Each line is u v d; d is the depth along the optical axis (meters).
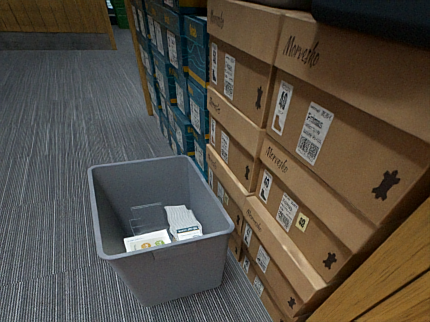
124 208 0.700
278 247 0.432
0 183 0.924
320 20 0.226
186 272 0.541
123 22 3.243
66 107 1.435
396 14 0.169
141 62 1.215
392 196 0.226
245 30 0.347
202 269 0.556
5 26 2.091
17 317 0.587
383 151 0.221
